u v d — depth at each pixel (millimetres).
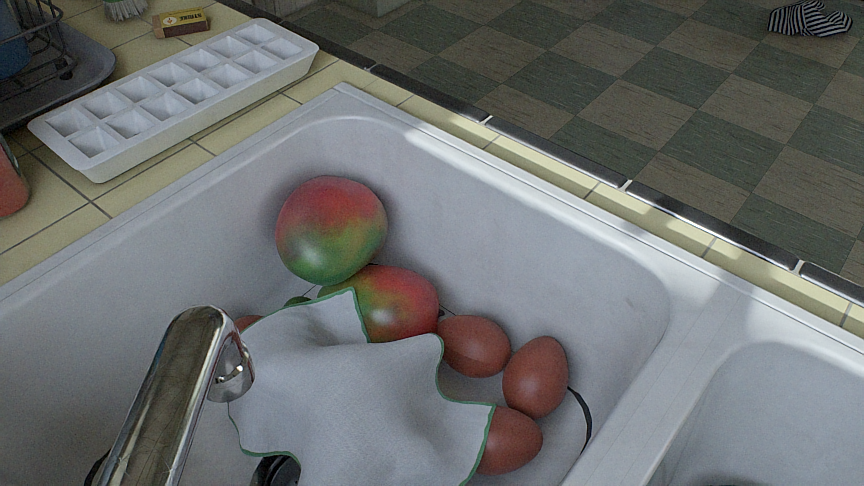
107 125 585
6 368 480
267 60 671
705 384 431
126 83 634
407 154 626
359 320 607
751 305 473
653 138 2144
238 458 590
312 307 623
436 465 507
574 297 579
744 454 540
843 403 459
